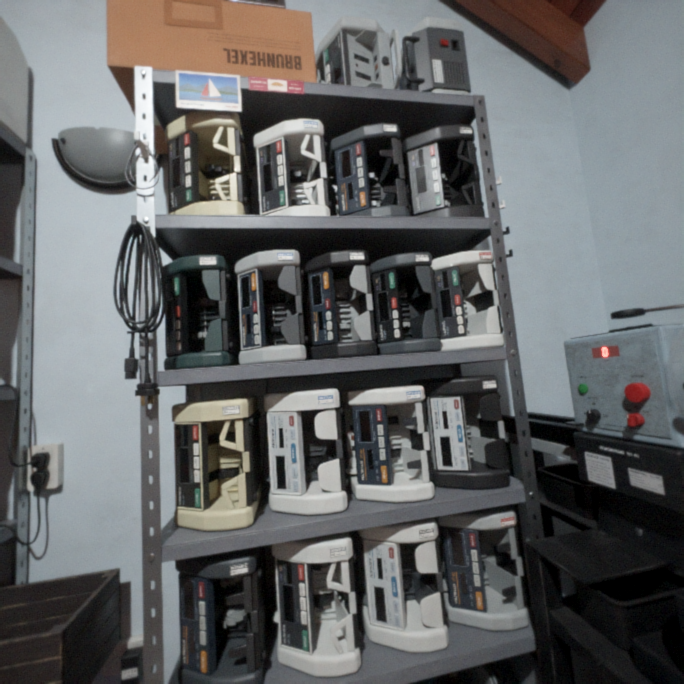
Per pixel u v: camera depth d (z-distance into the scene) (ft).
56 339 3.187
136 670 2.827
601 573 1.974
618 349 2.168
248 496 2.371
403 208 2.792
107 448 3.153
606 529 2.421
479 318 3.027
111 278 3.336
